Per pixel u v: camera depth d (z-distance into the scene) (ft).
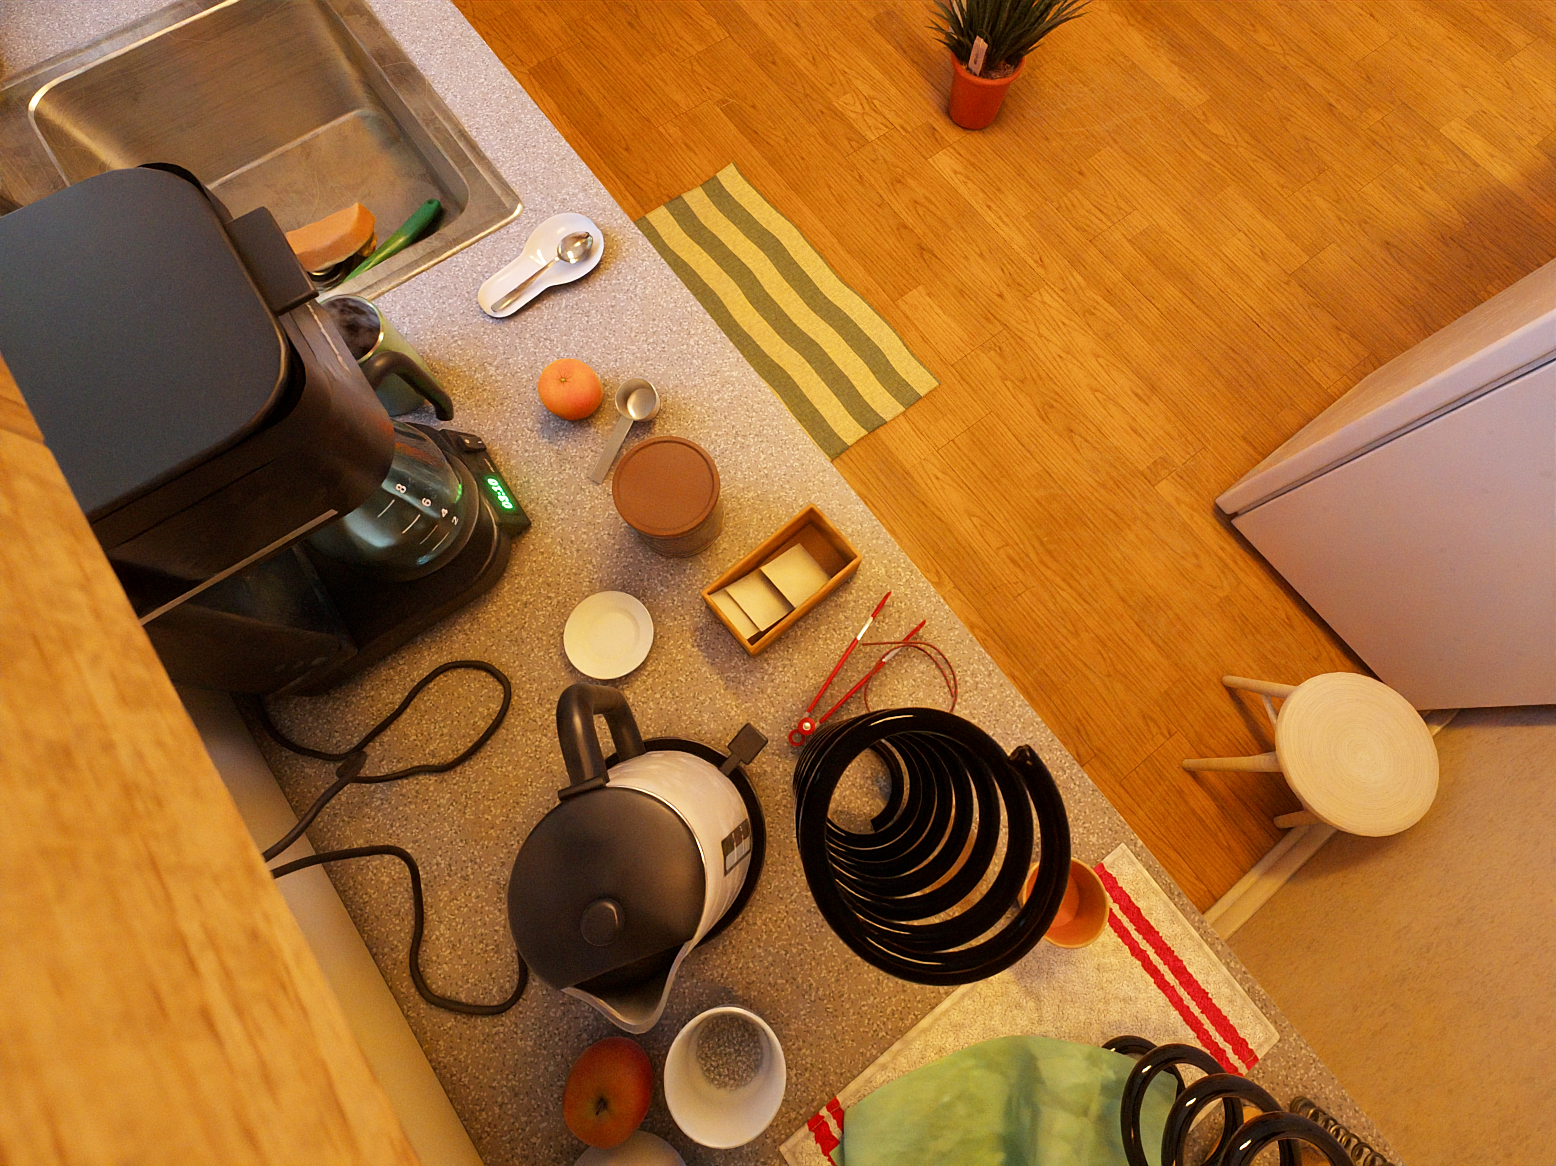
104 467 1.087
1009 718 2.100
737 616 2.043
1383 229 6.277
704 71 6.578
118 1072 0.240
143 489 1.085
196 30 2.778
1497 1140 2.542
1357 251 6.206
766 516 2.254
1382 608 4.660
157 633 1.382
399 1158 0.316
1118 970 1.911
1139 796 4.908
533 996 1.871
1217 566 5.380
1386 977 3.442
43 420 1.105
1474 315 4.508
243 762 1.923
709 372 2.389
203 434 1.106
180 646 1.460
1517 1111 2.579
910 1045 1.850
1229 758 4.592
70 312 1.158
